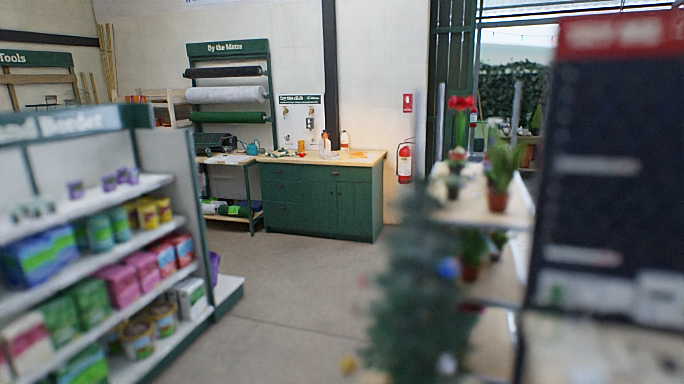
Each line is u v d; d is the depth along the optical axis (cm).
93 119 220.7
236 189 507.2
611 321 128.3
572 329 126.4
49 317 172.1
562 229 124.2
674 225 114.8
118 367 216.0
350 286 319.8
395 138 421.2
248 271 350.0
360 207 388.6
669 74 105.1
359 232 397.0
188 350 249.4
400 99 407.8
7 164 183.0
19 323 161.3
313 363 234.7
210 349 249.7
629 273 122.4
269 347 249.9
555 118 116.7
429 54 412.2
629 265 121.8
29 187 192.9
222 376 226.6
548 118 117.3
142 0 472.2
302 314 283.8
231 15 441.2
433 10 399.1
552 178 121.7
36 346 166.4
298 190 405.8
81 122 214.0
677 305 116.6
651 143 110.9
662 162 111.3
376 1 388.1
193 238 260.4
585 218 122.0
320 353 243.1
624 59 107.3
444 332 135.6
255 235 430.7
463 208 195.8
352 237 408.1
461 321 138.2
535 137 590.2
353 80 417.9
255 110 465.7
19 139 185.1
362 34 401.4
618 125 112.2
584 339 121.6
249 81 457.3
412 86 400.2
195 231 258.0
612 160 115.1
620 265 122.6
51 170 202.5
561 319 131.7
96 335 191.7
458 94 410.4
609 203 118.6
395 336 133.5
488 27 738.3
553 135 118.2
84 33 488.9
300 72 434.3
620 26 105.2
